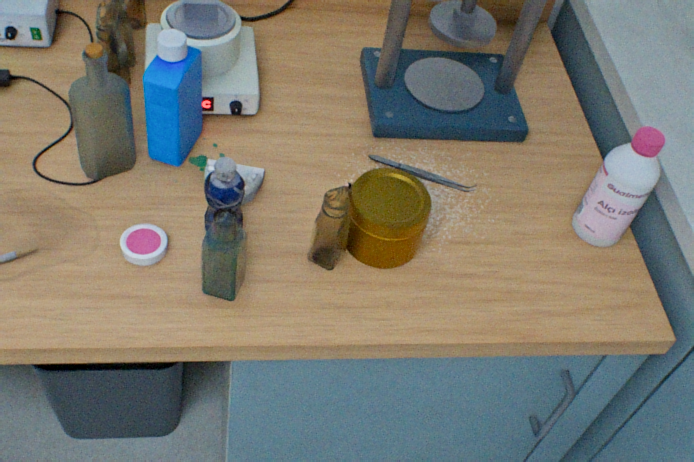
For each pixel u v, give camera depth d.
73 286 0.878
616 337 0.938
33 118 1.028
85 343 0.836
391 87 1.124
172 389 1.462
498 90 1.146
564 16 1.307
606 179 0.952
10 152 0.987
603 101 1.173
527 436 1.170
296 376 0.959
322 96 1.134
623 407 1.108
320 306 0.907
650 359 1.041
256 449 1.113
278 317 0.890
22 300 0.858
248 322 0.881
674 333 0.988
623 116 1.084
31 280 0.876
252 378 0.952
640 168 0.926
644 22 1.187
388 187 0.936
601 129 1.179
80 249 0.910
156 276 0.902
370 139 1.092
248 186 0.975
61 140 1.010
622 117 1.087
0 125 1.013
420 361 0.960
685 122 1.051
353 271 0.945
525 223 1.033
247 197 0.981
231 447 1.099
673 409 0.988
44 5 1.079
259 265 0.932
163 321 0.866
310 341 0.876
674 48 1.155
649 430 1.042
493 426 1.130
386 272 0.951
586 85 1.227
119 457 1.581
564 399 1.007
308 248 0.958
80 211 0.945
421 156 1.085
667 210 0.977
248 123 1.078
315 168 1.043
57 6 1.149
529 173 1.093
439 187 1.052
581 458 1.231
